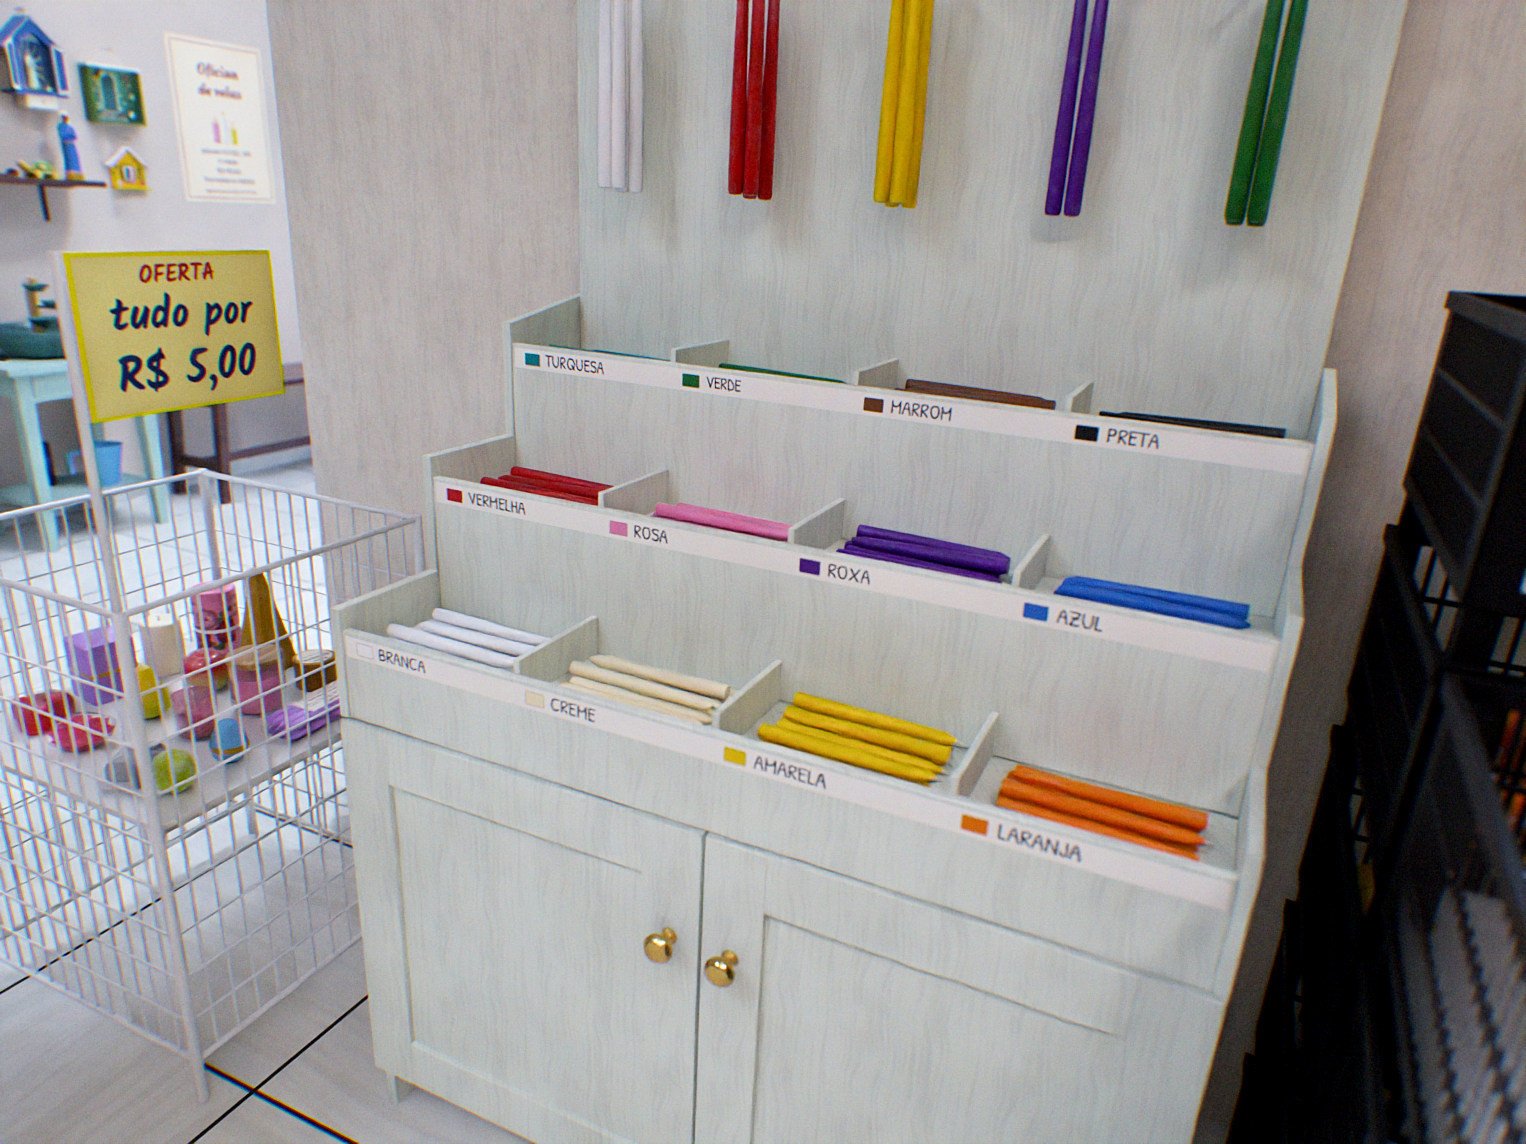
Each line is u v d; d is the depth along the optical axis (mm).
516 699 1115
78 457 3881
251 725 1572
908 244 1274
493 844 1202
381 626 1260
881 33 1216
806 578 1107
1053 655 1015
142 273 1152
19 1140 1379
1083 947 912
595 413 1354
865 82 1240
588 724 1082
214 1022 1446
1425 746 745
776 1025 1097
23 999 1612
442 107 1568
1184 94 1105
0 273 3526
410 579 1297
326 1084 1491
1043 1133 991
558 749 1111
